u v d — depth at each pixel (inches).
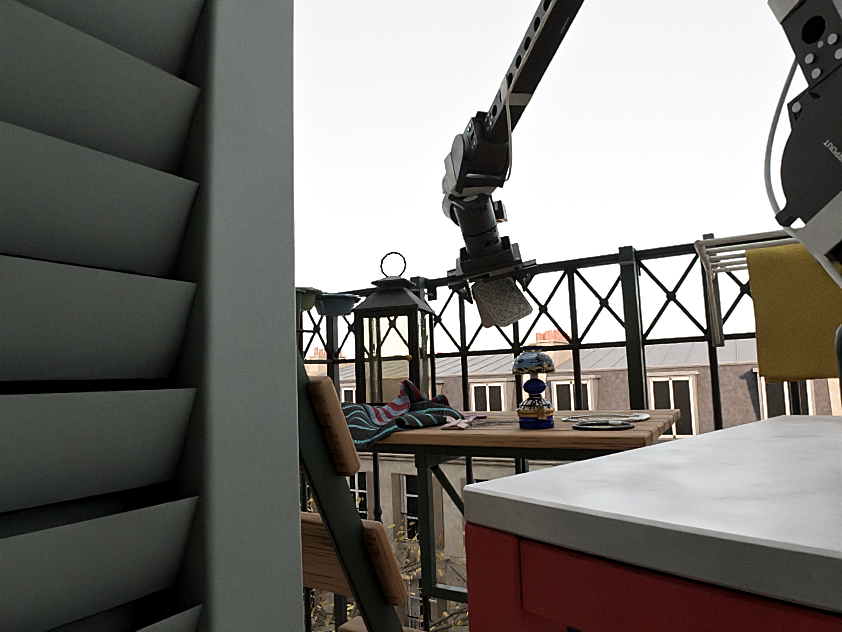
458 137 31.39
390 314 37.48
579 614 7.61
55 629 4.34
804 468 9.33
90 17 4.43
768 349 25.09
